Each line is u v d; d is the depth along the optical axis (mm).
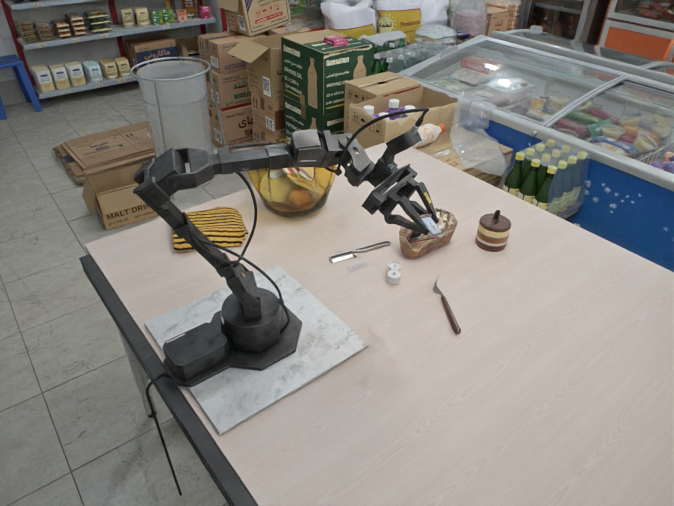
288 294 1223
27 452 1712
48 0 3948
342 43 2615
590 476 859
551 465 876
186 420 946
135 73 4696
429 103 2514
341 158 882
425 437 920
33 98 4194
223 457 886
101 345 2117
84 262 1335
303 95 2792
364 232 1459
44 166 3444
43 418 1823
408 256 1357
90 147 3462
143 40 4665
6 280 2453
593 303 1221
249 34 3351
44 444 1738
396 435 923
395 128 2170
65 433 1775
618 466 874
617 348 1101
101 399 1895
